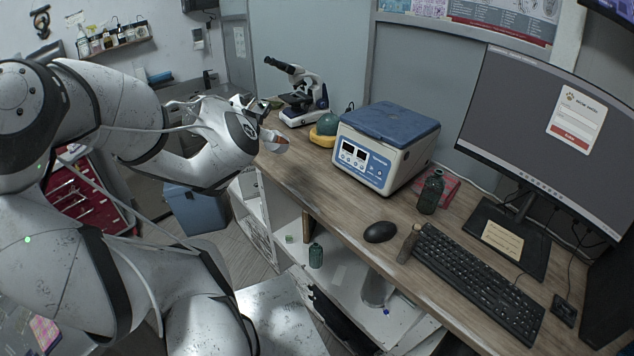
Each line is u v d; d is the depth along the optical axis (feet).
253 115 1.880
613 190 1.128
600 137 1.153
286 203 4.002
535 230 2.086
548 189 1.646
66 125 0.612
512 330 1.348
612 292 0.973
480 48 2.109
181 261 0.911
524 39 1.684
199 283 0.946
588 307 1.226
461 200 2.563
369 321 2.947
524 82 1.567
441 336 2.683
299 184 2.807
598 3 0.729
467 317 1.537
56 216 0.521
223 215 6.493
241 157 1.500
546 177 1.640
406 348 2.261
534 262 1.784
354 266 3.636
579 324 1.223
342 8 3.235
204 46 6.297
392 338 2.741
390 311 3.039
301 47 4.350
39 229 0.436
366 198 2.616
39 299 0.388
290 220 4.312
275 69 5.343
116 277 0.595
